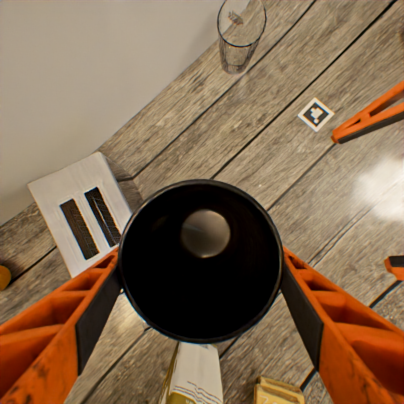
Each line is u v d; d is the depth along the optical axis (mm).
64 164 461
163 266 156
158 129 504
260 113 508
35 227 480
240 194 107
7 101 313
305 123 506
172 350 454
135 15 345
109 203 350
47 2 279
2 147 352
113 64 370
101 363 452
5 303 465
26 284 468
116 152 498
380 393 62
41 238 478
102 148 499
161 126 505
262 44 526
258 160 497
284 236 479
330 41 525
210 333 110
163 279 144
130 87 433
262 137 502
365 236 479
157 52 420
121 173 417
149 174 493
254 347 455
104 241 343
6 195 425
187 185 107
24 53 291
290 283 103
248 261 153
